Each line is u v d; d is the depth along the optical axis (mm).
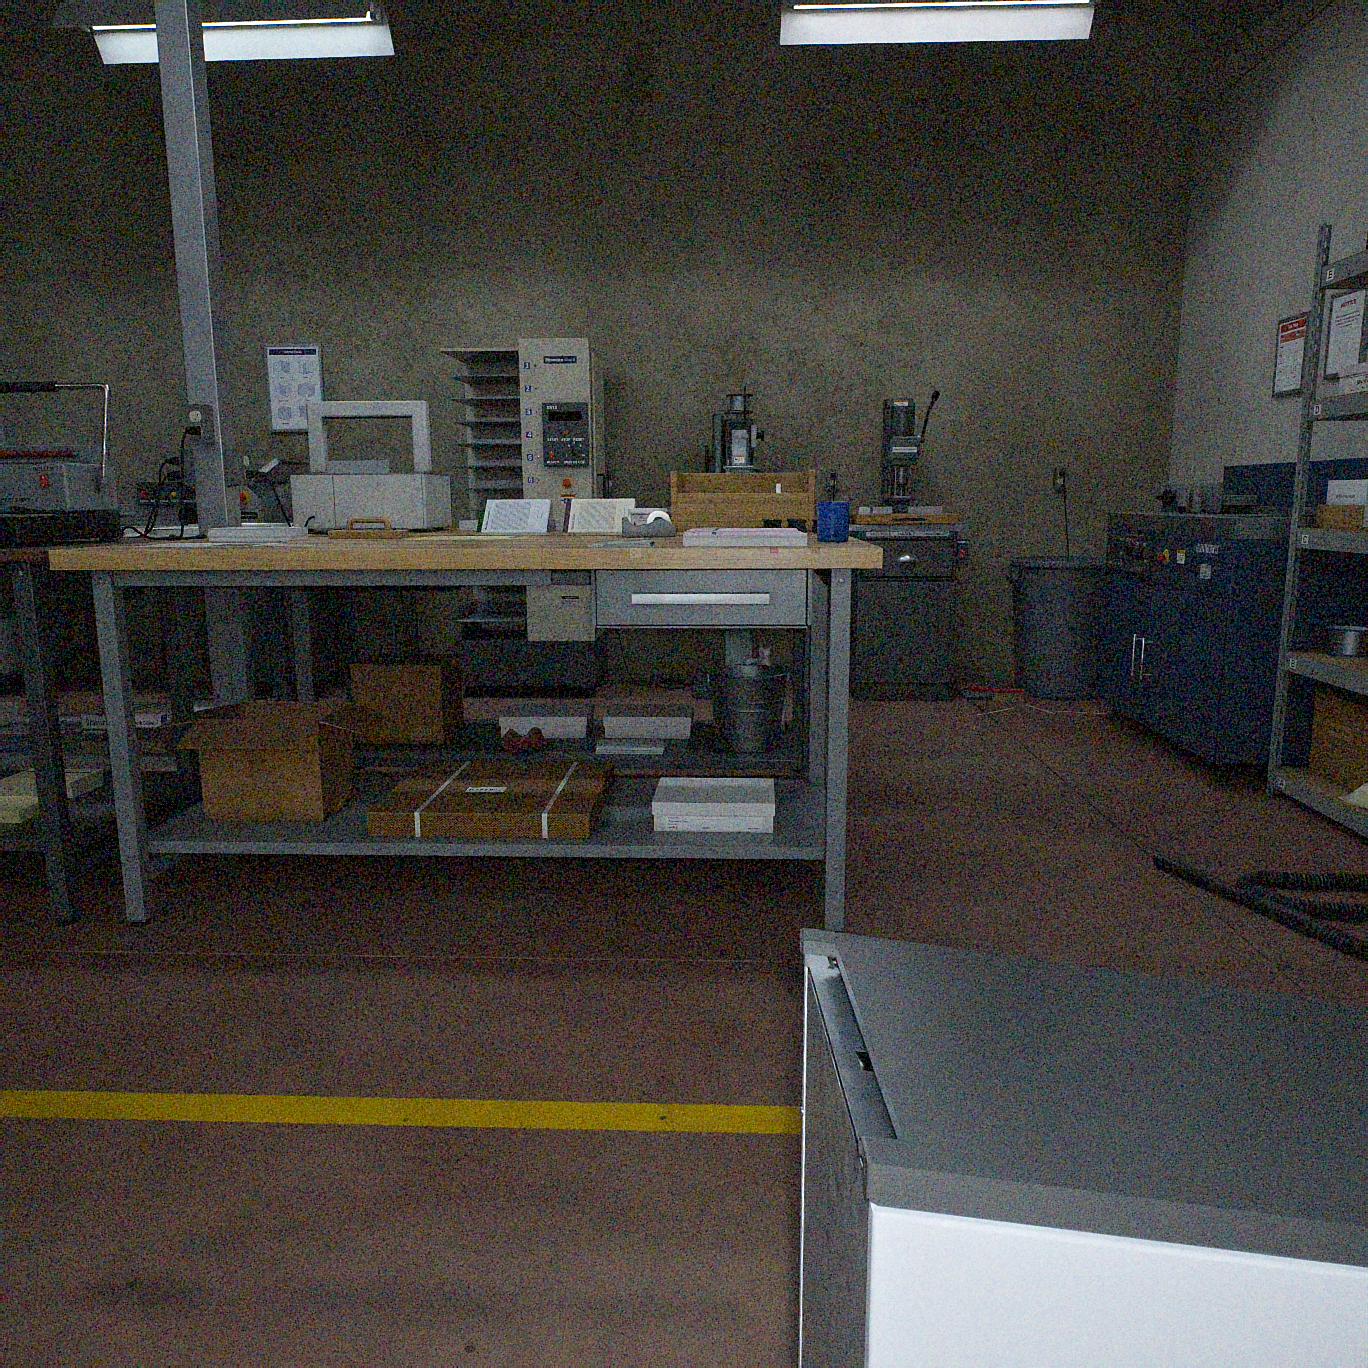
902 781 3814
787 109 5407
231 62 5487
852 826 3298
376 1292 1372
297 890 2783
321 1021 2085
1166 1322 480
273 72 5486
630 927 2532
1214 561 3694
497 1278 1396
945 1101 527
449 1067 1914
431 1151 1668
